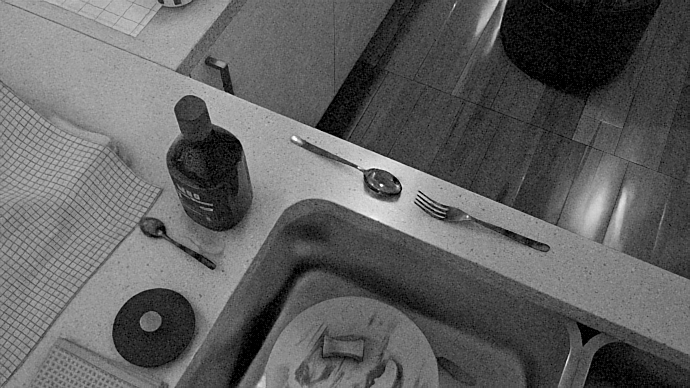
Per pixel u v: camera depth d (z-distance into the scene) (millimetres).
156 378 833
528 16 2095
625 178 2052
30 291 887
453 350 1101
